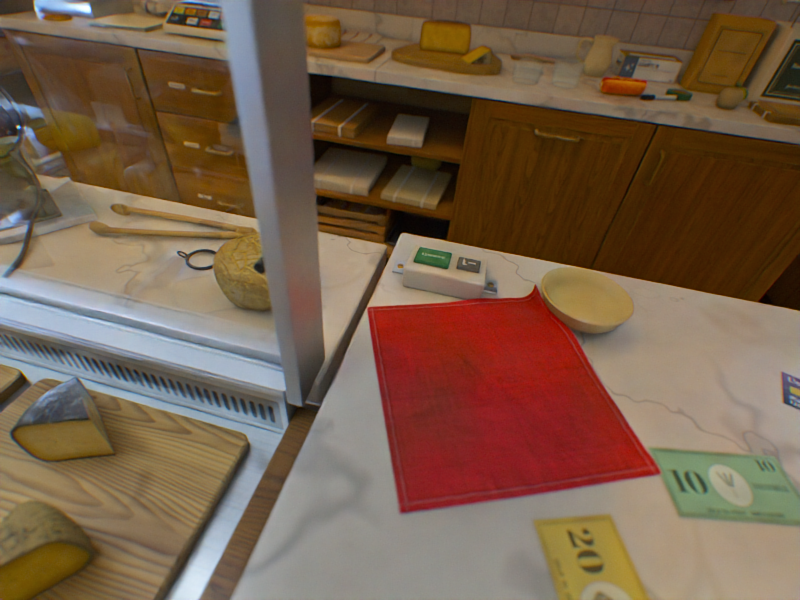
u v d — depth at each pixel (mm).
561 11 1704
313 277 391
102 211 696
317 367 467
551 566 317
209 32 1605
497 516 343
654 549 332
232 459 459
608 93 1441
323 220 2044
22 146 2205
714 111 1370
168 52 1633
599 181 1521
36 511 345
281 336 379
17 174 599
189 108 1745
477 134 1522
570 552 325
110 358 494
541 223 1678
